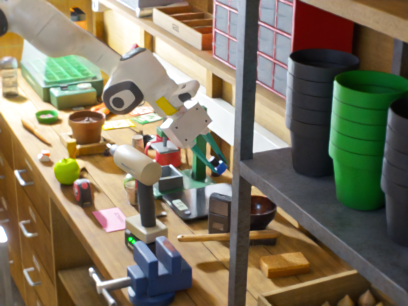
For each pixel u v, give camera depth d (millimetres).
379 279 1201
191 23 2369
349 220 1350
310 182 1487
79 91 3069
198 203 2305
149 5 2640
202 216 2236
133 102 2014
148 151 2695
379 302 1808
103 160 2619
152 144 2401
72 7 3507
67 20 2000
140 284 1827
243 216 1626
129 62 1982
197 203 2305
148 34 3095
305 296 1750
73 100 3059
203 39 2208
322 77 1413
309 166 1501
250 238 2099
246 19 1466
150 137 2776
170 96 2010
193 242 2133
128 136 2816
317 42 1807
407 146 1187
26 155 2696
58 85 3118
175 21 2350
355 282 1802
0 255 2149
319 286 1757
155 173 1989
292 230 2203
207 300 1878
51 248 2701
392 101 1289
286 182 1485
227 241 2141
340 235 1301
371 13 1121
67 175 2404
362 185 1358
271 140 2294
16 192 3138
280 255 2019
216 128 2600
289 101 1476
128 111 2040
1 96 3188
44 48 1982
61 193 2388
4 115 2989
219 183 2474
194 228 2204
